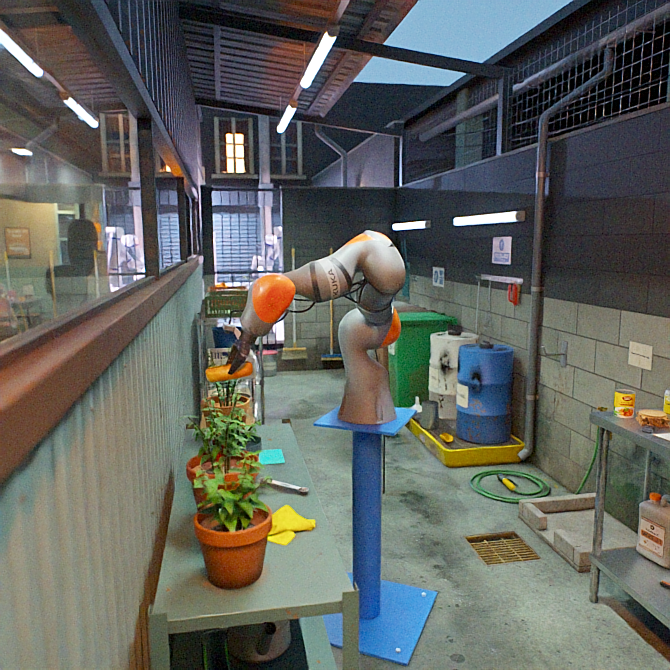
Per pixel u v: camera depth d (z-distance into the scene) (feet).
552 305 12.865
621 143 10.492
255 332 6.116
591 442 11.656
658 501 8.419
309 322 24.009
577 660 7.429
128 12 5.445
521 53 20.430
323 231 23.562
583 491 11.976
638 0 14.862
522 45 19.594
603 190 11.027
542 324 13.295
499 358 13.739
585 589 8.939
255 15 13.843
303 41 13.889
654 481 9.963
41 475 2.375
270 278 6.014
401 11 13.029
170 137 10.300
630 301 10.402
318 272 6.178
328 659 5.097
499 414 13.942
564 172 12.248
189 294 13.596
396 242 24.097
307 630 5.479
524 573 9.378
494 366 13.748
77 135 14.062
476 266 16.626
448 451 13.649
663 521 8.129
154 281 7.578
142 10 6.581
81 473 2.994
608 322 11.016
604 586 9.013
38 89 9.107
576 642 7.762
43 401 2.215
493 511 11.533
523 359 14.194
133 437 4.762
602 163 11.029
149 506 5.495
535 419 13.731
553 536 10.344
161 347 7.038
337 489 12.599
